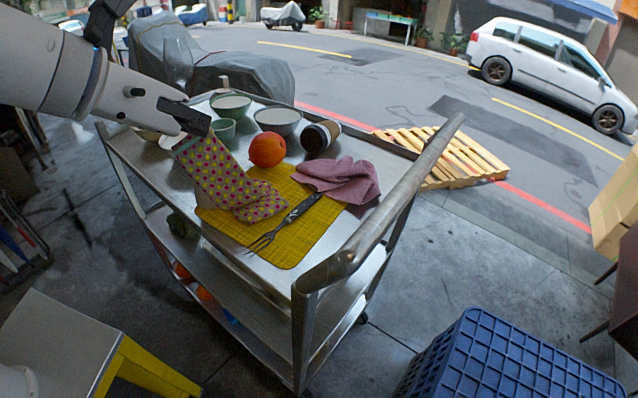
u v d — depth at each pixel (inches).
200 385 32.59
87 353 14.71
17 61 4.58
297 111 25.09
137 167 20.60
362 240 8.23
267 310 24.64
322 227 16.32
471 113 125.36
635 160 49.09
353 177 19.37
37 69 5.16
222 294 25.59
